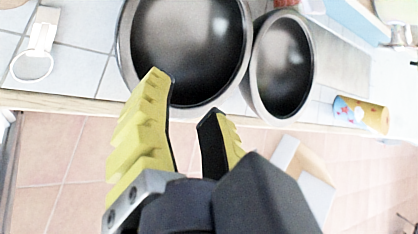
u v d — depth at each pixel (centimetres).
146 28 31.9
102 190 110.6
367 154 303.6
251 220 5.6
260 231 5.3
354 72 77.7
